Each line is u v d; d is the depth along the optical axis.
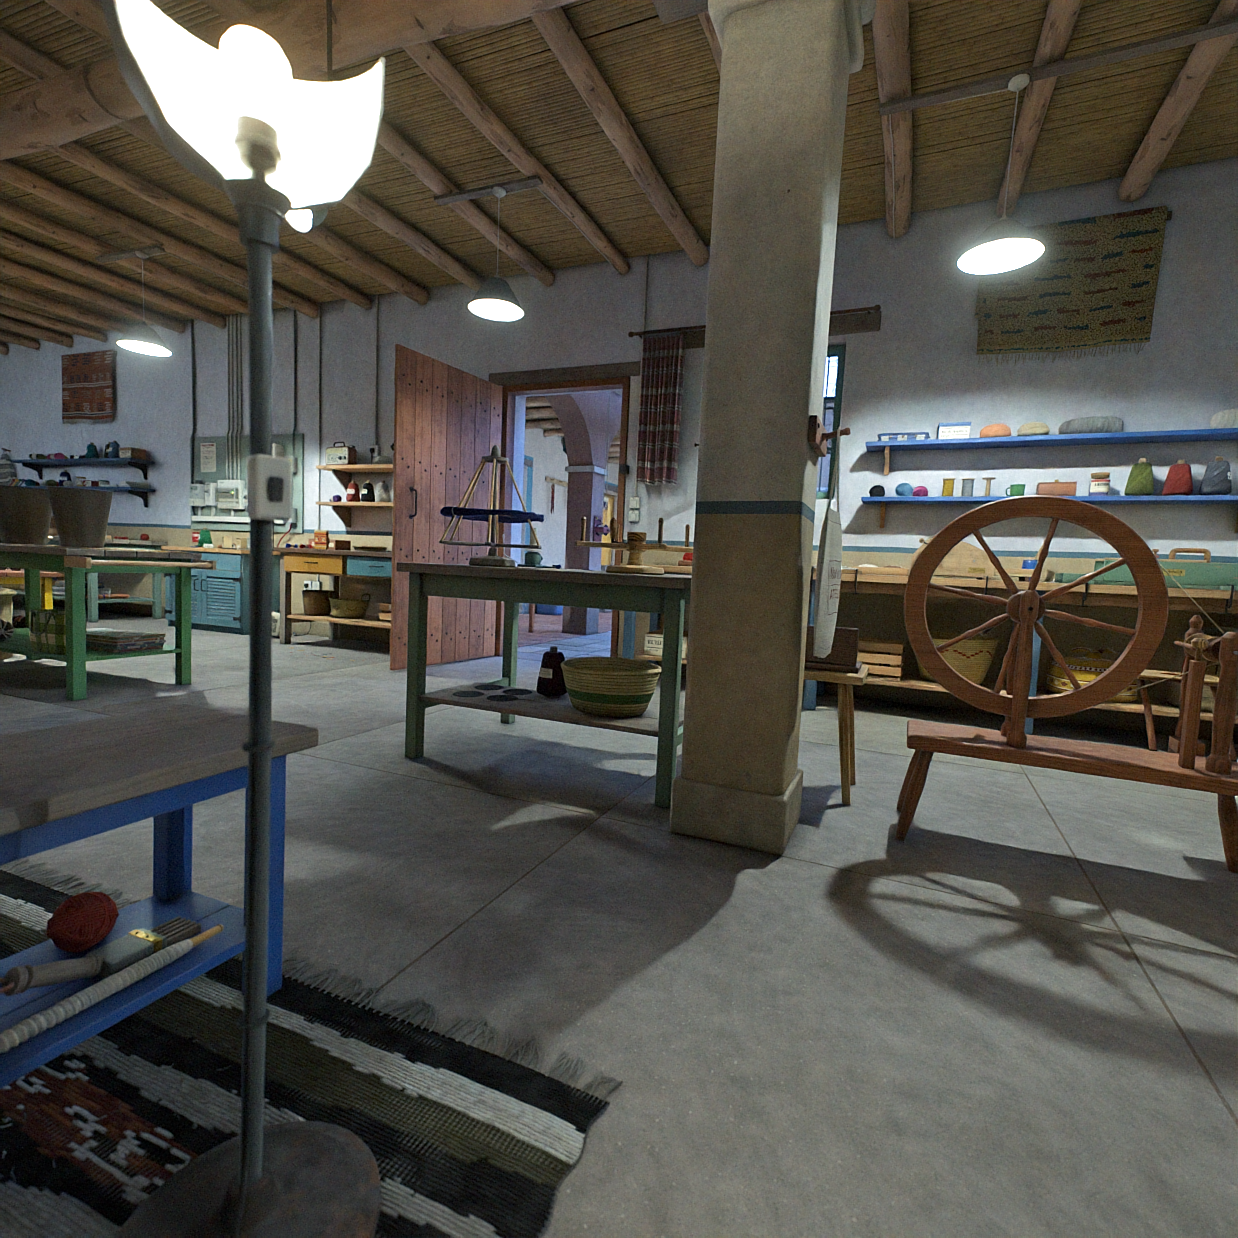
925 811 2.206
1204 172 3.410
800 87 1.685
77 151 3.648
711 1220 0.797
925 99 2.796
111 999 0.948
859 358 4.075
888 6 2.417
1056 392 3.690
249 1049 0.716
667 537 4.626
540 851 1.756
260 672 0.689
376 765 2.408
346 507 5.705
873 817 2.125
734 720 1.835
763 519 1.776
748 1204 0.819
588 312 4.774
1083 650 3.418
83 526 3.446
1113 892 1.699
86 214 4.228
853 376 4.093
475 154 3.552
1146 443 3.546
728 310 1.784
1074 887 1.715
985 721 3.677
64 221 4.623
